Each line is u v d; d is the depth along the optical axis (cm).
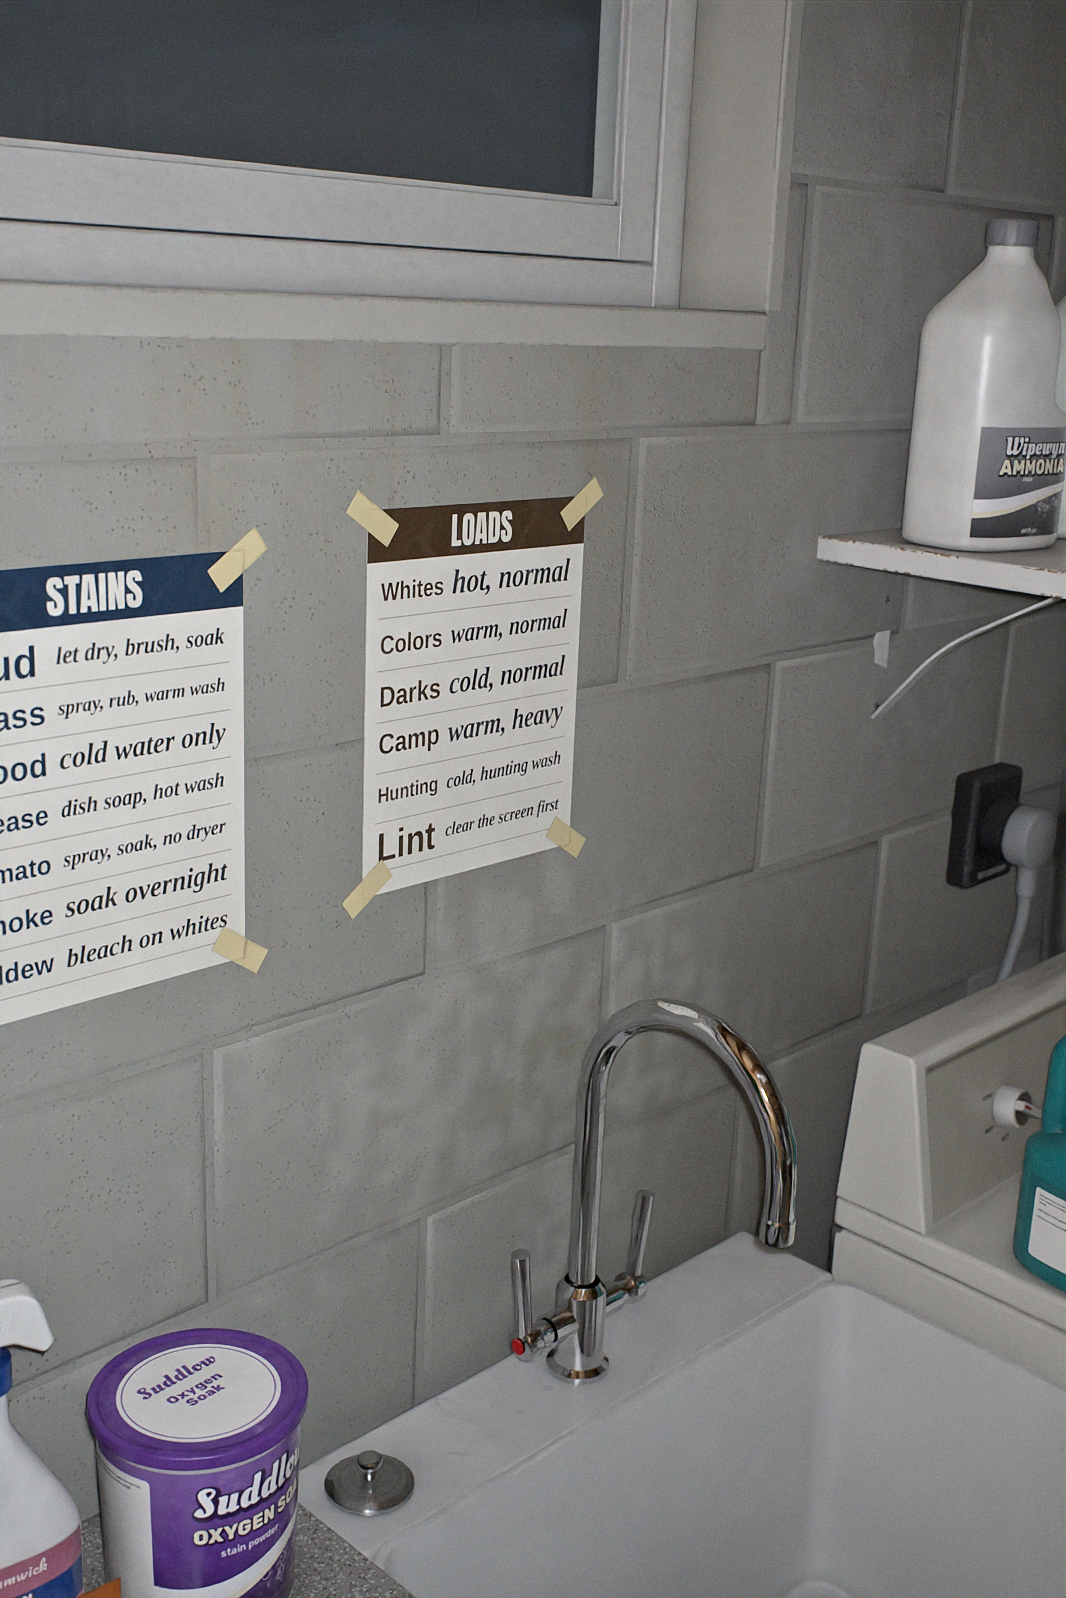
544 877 140.1
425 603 123.9
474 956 136.6
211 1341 115.4
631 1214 159.1
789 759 160.7
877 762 171.5
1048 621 189.4
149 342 104.0
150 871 112.3
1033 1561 149.9
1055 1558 148.3
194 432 107.7
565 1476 137.4
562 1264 153.4
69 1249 114.8
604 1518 142.0
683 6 142.5
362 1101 131.1
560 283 139.7
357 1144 131.8
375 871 126.3
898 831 177.7
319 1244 131.3
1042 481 149.9
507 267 135.3
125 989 112.9
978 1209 164.0
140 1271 119.5
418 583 123.0
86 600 104.5
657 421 137.6
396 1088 133.4
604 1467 140.8
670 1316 154.4
